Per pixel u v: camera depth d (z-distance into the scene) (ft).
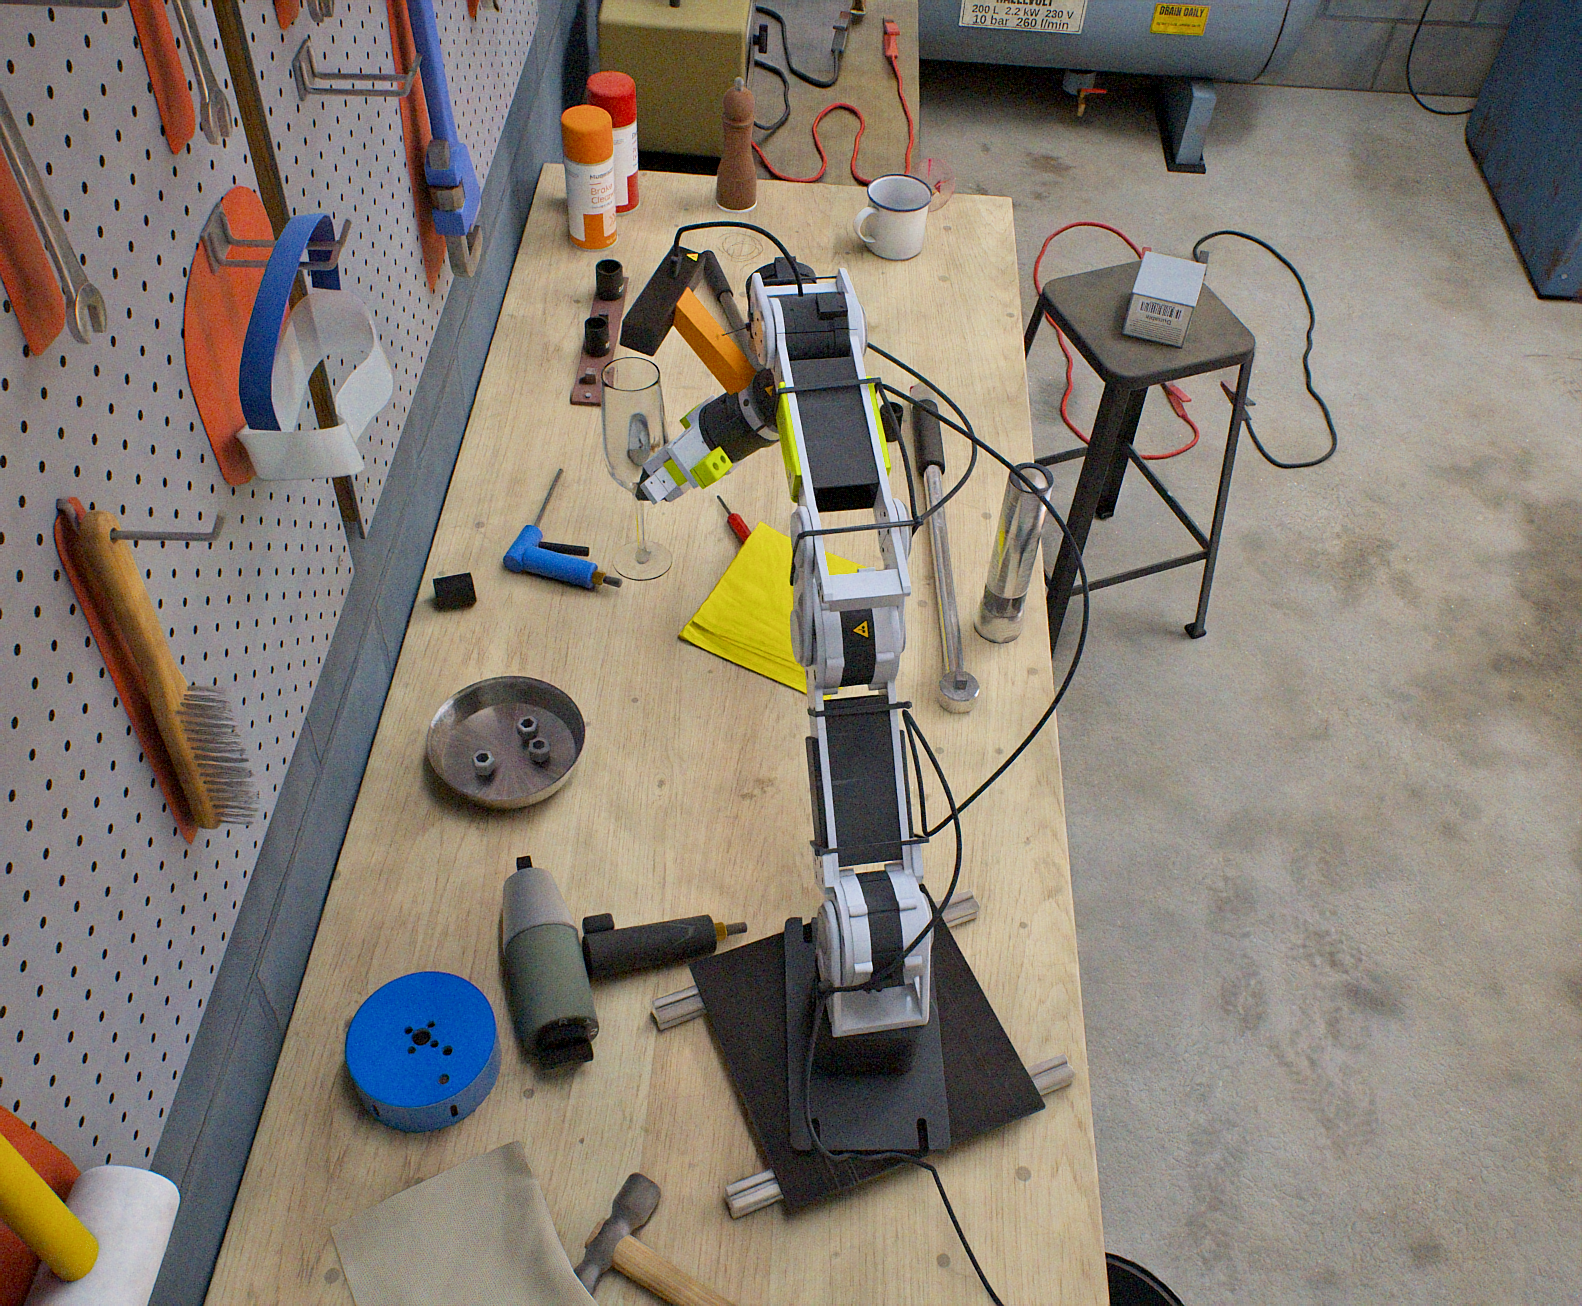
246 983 3.796
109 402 2.666
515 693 4.830
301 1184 3.834
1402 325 11.602
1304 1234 6.887
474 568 5.296
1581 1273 6.851
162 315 2.860
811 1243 3.801
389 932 4.322
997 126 13.264
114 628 2.737
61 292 2.476
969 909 4.400
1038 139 13.154
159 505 2.899
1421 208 12.714
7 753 2.400
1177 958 7.801
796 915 4.430
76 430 2.553
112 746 2.767
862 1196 3.887
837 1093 3.943
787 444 3.640
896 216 6.510
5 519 2.346
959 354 6.258
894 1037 3.824
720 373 4.110
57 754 2.562
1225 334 7.826
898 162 7.840
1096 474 7.963
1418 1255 6.856
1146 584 9.603
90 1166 2.811
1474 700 9.095
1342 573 9.763
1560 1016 7.705
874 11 8.922
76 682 2.612
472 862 4.492
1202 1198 6.969
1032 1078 4.070
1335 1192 7.025
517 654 5.043
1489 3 13.353
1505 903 8.140
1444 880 8.217
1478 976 7.831
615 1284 3.711
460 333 5.641
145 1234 2.636
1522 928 8.041
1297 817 8.444
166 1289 3.432
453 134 4.564
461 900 4.404
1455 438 10.731
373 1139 3.919
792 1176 3.823
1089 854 8.202
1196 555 8.793
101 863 2.757
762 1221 3.831
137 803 2.892
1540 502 10.320
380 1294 3.659
